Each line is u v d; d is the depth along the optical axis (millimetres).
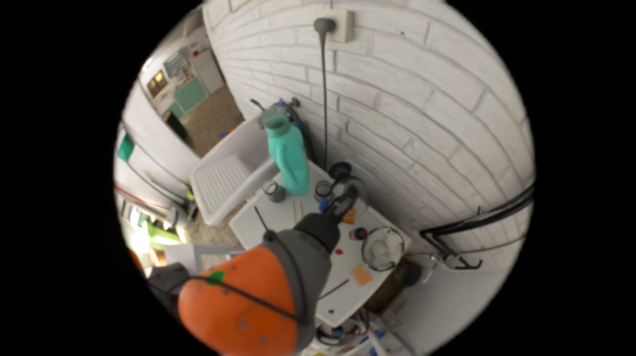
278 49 364
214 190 553
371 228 472
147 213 635
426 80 186
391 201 605
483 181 192
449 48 98
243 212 502
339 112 446
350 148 559
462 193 273
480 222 208
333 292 364
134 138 356
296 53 339
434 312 364
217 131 2012
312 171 588
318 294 114
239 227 473
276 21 248
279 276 98
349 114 417
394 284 967
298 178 462
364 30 179
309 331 73
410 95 236
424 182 370
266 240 142
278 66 442
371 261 393
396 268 1042
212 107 2494
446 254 428
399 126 323
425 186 374
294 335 58
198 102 2692
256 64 523
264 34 328
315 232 179
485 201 208
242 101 1168
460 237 360
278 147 323
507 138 93
